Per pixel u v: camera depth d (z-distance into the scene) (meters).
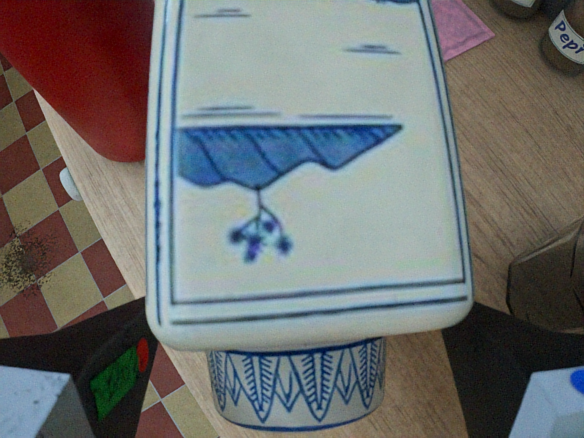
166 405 1.019
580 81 0.308
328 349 0.116
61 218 1.149
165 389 1.031
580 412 0.062
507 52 0.312
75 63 0.172
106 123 0.223
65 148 0.277
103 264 1.116
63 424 0.069
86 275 1.106
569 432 0.064
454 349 0.115
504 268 0.262
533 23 0.324
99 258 1.120
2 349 0.082
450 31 0.312
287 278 0.092
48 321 1.066
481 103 0.297
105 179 0.272
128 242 0.260
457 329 0.114
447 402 0.238
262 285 0.091
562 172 0.283
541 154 0.287
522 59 0.311
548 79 0.307
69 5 0.144
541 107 0.298
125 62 0.191
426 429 0.233
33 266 1.107
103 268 1.113
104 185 0.270
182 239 0.090
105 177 0.272
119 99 0.209
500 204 0.274
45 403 0.066
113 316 0.109
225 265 0.090
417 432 0.233
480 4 0.326
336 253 0.094
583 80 0.309
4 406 0.064
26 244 1.124
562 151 0.288
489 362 0.092
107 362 0.090
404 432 0.233
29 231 1.135
